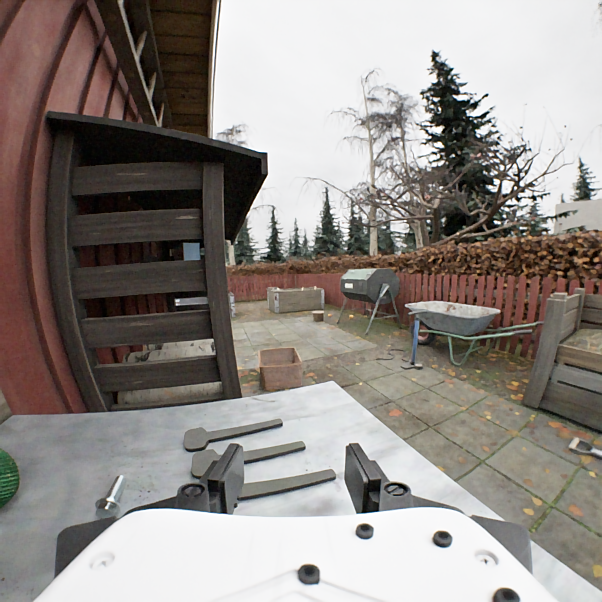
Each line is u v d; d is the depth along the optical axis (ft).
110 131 1.210
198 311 1.767
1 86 0.516
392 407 4.458
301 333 11.030
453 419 3.718
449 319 6.314
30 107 0.779
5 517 0.259
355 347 8.637
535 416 3.193
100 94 1.514
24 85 0.653
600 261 4.437
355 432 0.837
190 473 0.608
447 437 3.245
